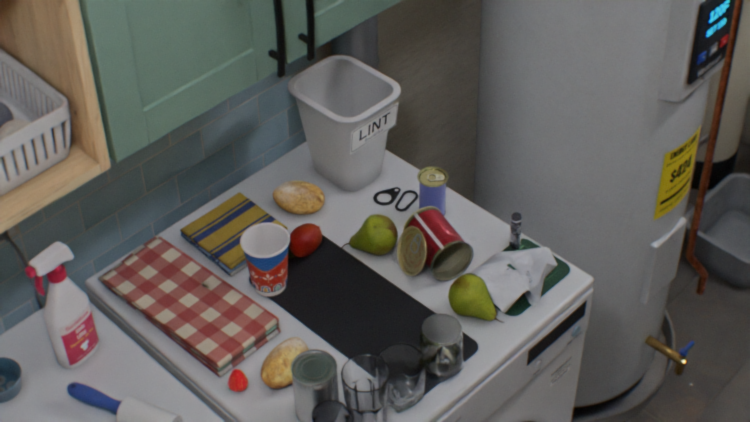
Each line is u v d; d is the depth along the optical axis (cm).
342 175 238.3
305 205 233.3
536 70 250.8
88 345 207.6
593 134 254.9
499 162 276.1
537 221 276.7
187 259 222.1
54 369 207.3
